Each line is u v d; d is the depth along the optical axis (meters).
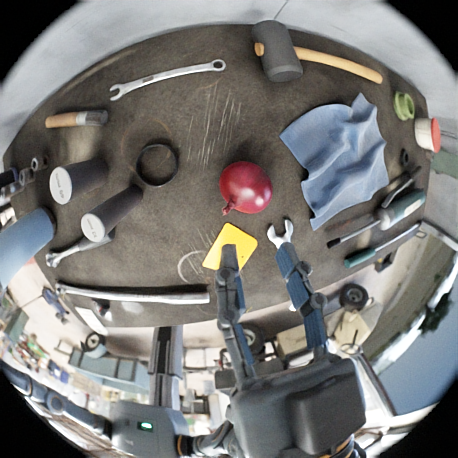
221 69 0.181
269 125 0.237
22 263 0.124
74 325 1.642
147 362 1.552
